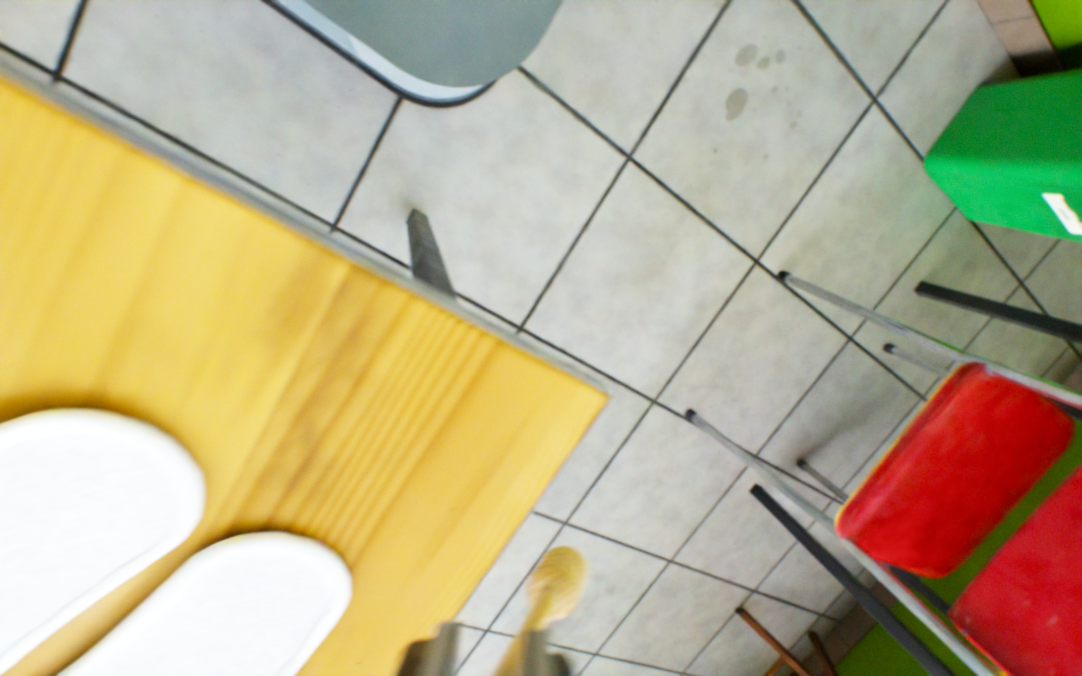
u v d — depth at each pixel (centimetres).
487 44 56.6
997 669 147.9
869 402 142.1
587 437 120.4
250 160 80.1
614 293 106.8
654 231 103.5
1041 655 61.9
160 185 17.0
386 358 21.6
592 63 87.6
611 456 124.8
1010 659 64.5
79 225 16.9
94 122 16.0
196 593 22.8
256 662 25.5
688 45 90.7
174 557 22.7
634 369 116.1
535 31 57.3
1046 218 103.0
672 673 170.6
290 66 76.6
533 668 12.2
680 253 107.2
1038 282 140.7
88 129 16.0
